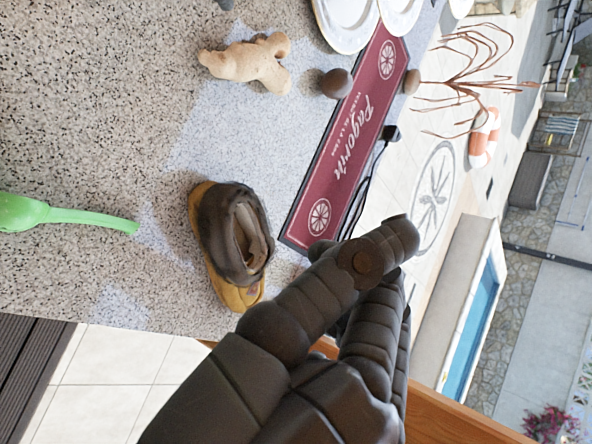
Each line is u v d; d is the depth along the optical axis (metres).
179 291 0.607
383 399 0.102
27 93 0.386
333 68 0.743
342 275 0.114
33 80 0.387
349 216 0.995
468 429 0.607
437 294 5.515
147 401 1.817
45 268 0.441
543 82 8.712
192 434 0.086
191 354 1.972
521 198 8.589
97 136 0.450
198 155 0.571
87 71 0.424
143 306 0.560
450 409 0.632
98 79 0.435
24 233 0.415
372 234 0.125
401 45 0.978
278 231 0.772
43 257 0.436
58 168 0.425
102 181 0.467
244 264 0.585
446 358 5.155
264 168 0.692
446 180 4.710
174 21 0.489
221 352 0.100
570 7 6.979
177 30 0.495
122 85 0.458
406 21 0.714
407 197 3.827
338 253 0.116
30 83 0.386
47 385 1.419
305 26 0.684
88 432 1.604
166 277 0.580
